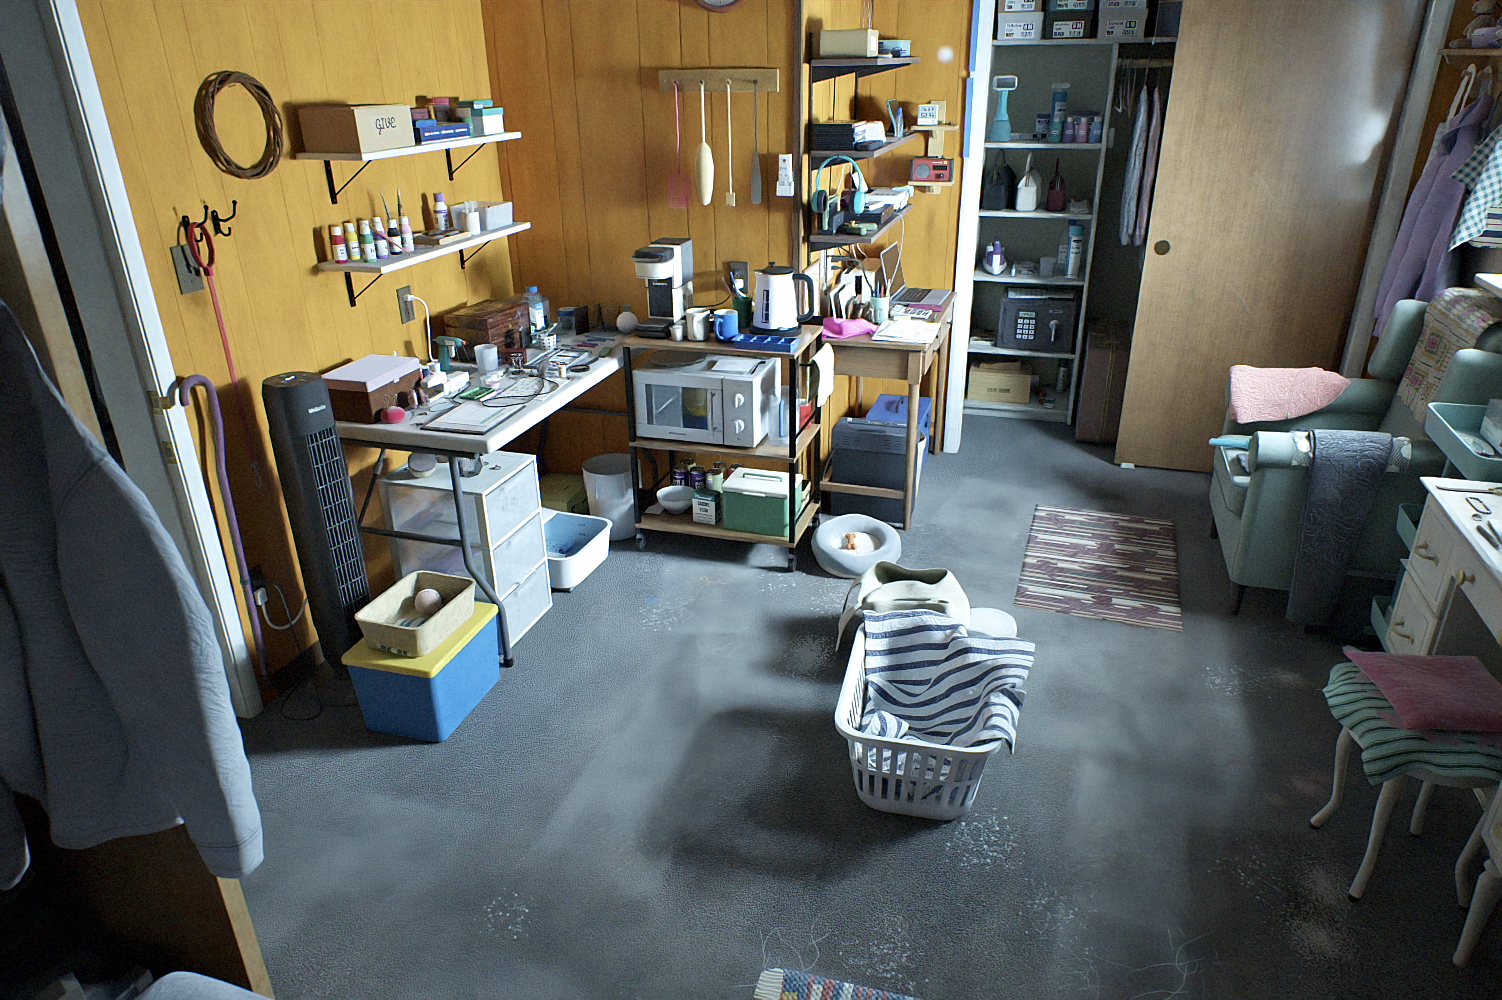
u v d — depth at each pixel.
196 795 1.319
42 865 1.701
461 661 2.679
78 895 1.704
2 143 1.058
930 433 4.531
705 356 3.453
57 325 1.203
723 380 3.298
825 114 3.570
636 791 2.465
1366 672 2.069
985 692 2.424
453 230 3.226
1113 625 3.144
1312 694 2.792
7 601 1.205
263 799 2.459
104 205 2.189
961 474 4.291
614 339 3.566
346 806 2.431
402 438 2.731
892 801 2.352
